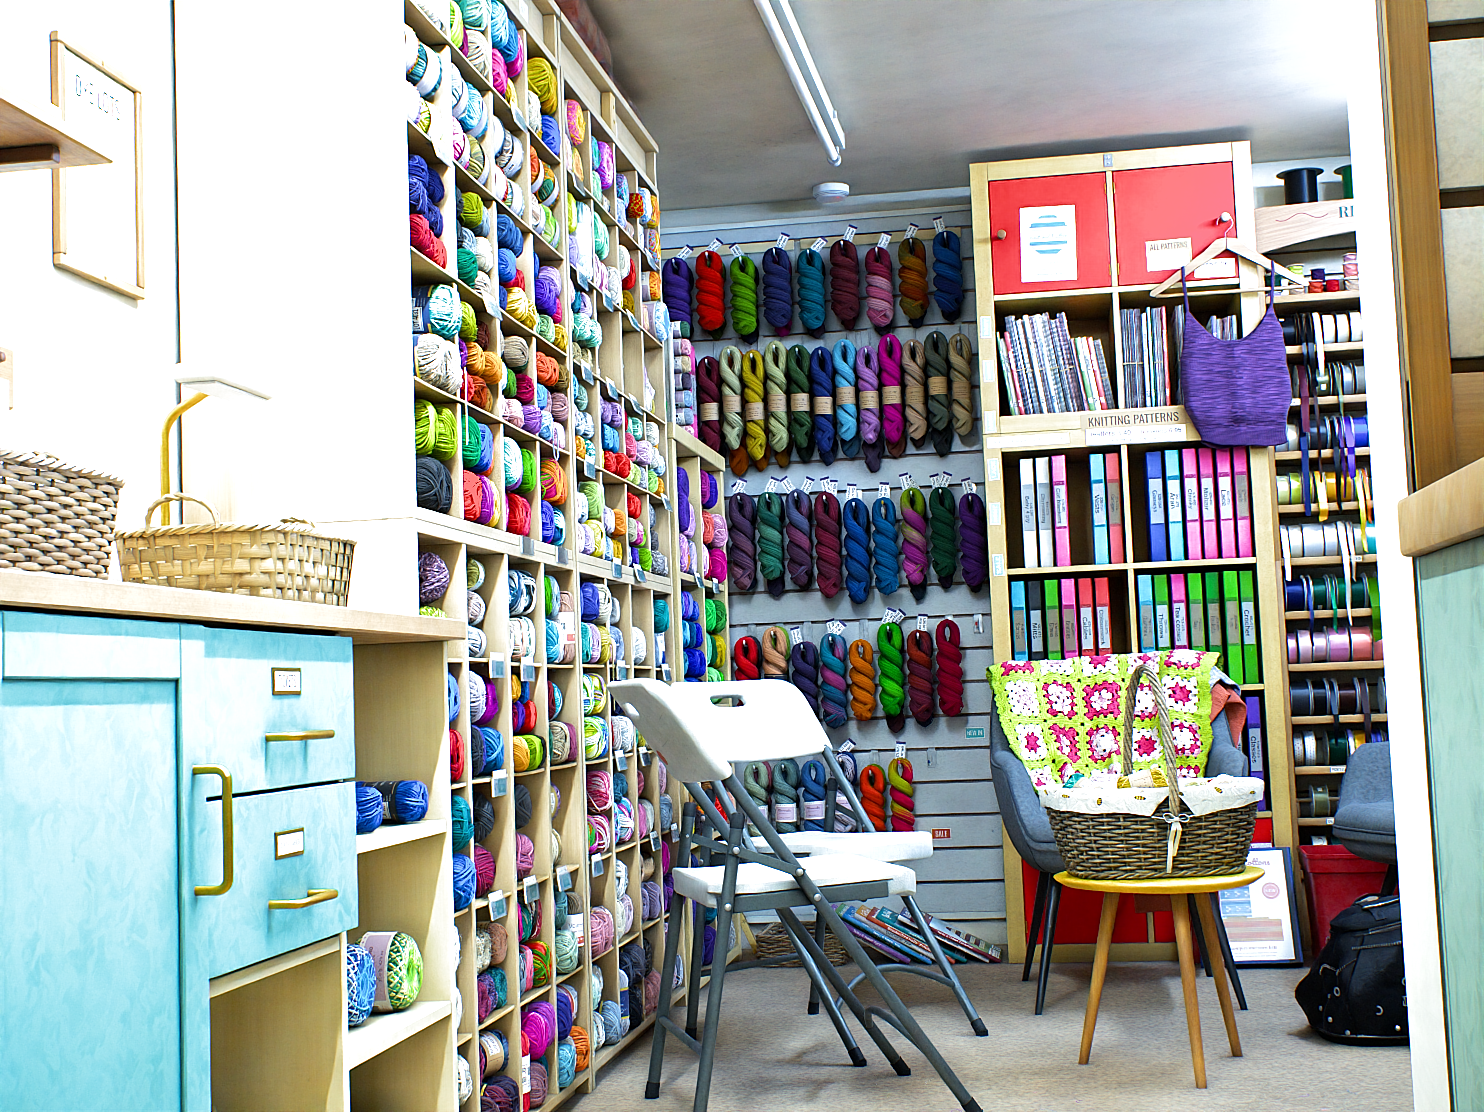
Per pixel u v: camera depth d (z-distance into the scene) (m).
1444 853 0.934
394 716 2.753
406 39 2.946
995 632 5.307
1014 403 5.369
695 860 4.869
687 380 5.294
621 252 4.417
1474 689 0.851
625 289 4.563
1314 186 5.488
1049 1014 4.405
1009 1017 4.385
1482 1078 0.877
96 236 2.675
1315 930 5.005
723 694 4.495
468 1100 3.005
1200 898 3.811
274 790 2.328
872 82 4.785
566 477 3.795
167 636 1.831
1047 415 5.329
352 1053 2.325
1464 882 0.893
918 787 5.686
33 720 1.593
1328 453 5.382
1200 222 5.303
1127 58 4.679
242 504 2.879
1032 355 5.369
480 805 3.177
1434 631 0.930
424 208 2.944
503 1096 3.118
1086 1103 3.460
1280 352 5.203
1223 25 4.470
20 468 1.664
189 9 2.953
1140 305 5.528
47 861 1.604
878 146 5.348
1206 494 5.264
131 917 1.744
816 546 5.652
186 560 2.215
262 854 2.035
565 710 3.779
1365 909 4.007
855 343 5.813
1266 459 5.223
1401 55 0.969
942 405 5.616
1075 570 5.286
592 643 3.918
